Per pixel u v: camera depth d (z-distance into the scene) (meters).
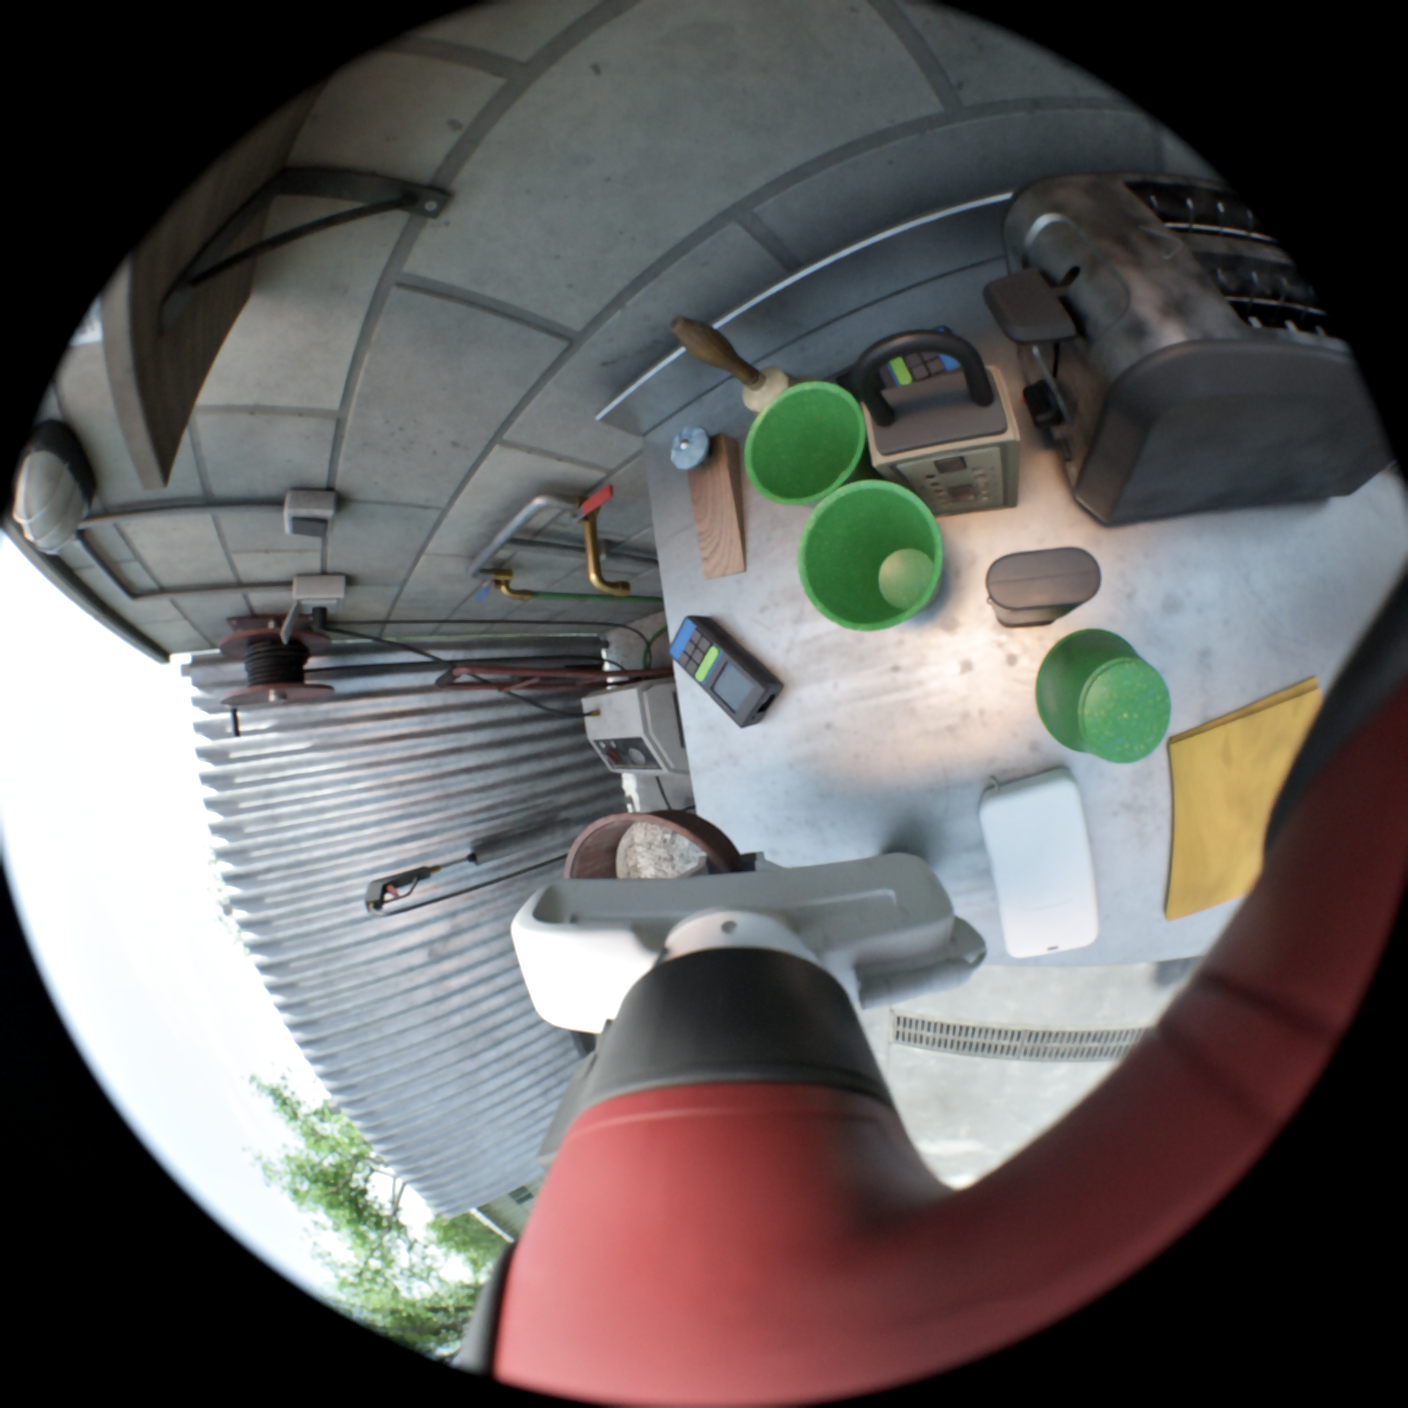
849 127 0.104
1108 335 0.075
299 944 0.771
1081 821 0.197
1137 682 0.129
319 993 0.757
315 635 0.784
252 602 0.607
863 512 0.236
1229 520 0.125
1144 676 0.127
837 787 0.346
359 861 1.004
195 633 0.591
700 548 0.409
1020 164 0.089
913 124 0.088
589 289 0.262
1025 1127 0.745
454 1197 0.703
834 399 0.220
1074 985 0.766
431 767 1.255
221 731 0.717
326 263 0.122
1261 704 0.120
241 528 0.375
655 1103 0.055
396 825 1.130
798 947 0.143
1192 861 0.152
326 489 0.407
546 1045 1.311
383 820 1.092
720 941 0.144
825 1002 0.089
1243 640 0.130
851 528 0.250
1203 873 0.143
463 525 0.653
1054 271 0.081
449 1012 1.079
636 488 0.673
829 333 0.298
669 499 0.441
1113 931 0.193
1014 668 0.249
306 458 0.329
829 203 0.183
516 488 0.584
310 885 0.857
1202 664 0.156
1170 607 0.169
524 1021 1.286
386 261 0.154
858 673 0.327
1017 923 0.222
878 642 0.313
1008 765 0.255
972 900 0.272
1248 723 0.127
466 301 0.233
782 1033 0.073
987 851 0.240
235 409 0.195
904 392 0.170
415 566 0.765
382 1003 0.919
